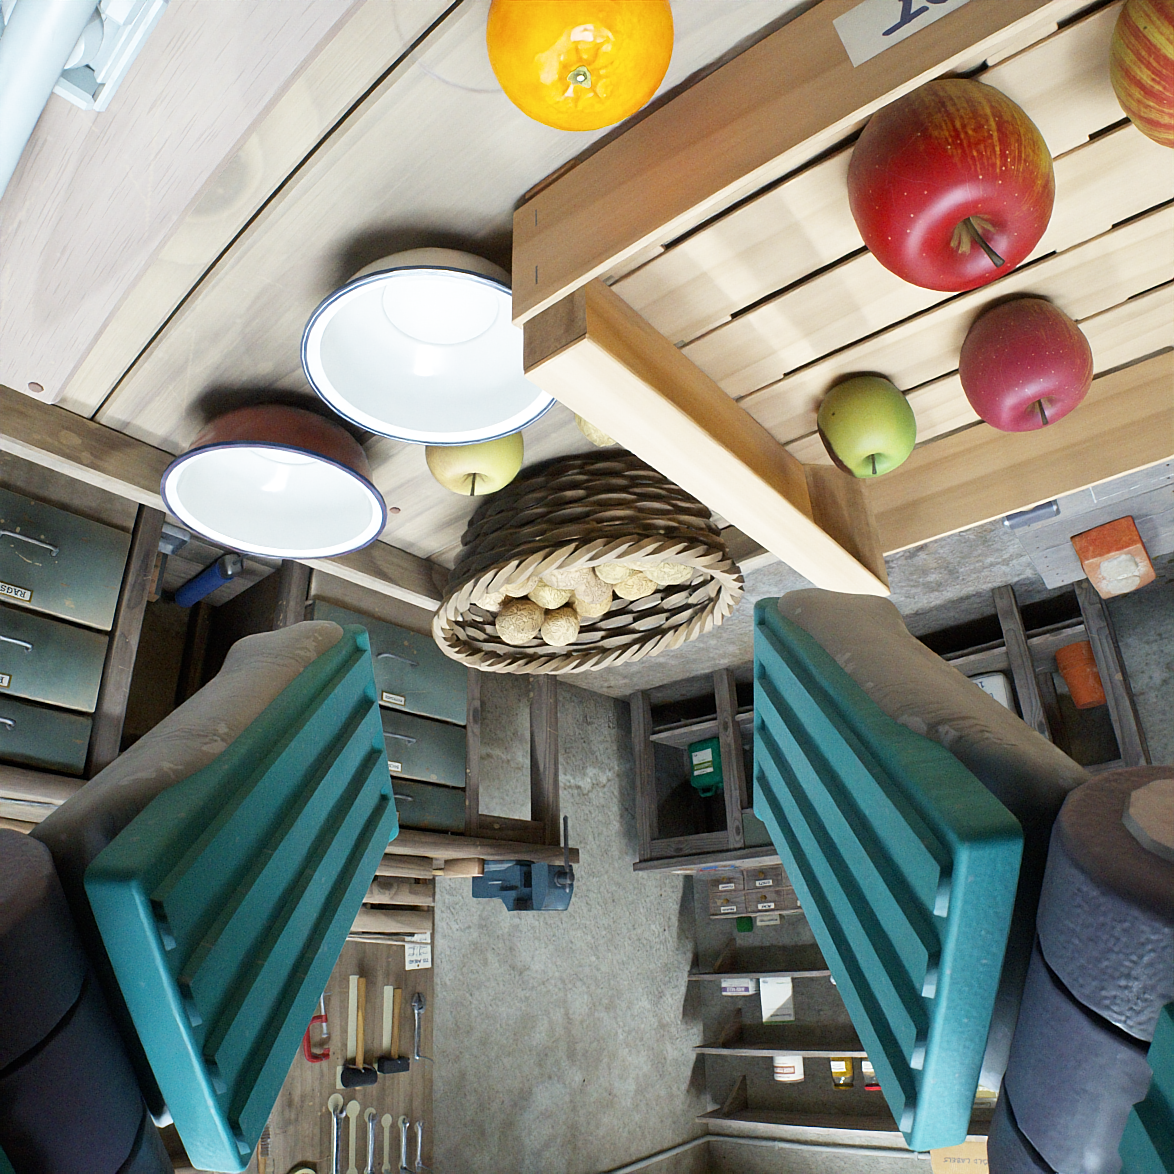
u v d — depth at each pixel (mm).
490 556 484
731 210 329
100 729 1399
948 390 432
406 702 1980
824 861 57
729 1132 3200
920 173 240
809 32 233
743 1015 3363
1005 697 2762
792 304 372
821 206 318
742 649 3194
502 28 218
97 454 440
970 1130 2459
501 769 3050
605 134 294
